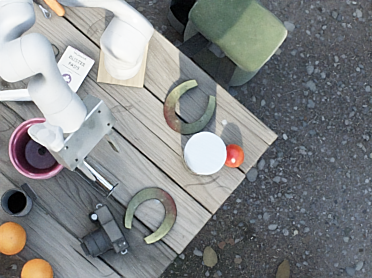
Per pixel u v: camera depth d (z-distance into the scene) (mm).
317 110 3200
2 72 1668
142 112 2357
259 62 2731
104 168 2336
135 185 2338
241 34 2727
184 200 2345
